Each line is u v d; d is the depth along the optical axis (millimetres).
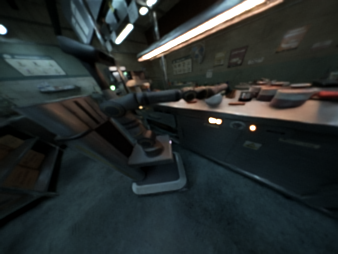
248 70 2368
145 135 446
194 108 515
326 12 1404
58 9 2154
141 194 655
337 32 1444
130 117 366
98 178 974
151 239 546
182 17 2543
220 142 645
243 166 679
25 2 1874
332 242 464
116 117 335
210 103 489
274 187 592
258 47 2028
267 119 322
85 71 2846
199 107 521
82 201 786
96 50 281
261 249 470
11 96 2150
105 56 323
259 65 2191
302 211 574
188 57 3076
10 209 676
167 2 2370
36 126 1267
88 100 363
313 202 484
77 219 677
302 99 333
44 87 2373
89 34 1271
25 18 1935
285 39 1760
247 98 488
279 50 1881
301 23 1573
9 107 1357
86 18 1084
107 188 863
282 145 418
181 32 506
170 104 679
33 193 720
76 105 310
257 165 588
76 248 551
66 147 1640
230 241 505
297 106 356
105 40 635
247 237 510
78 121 304
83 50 272
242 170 711
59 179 1025
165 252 498
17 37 1963
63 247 561
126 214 668
